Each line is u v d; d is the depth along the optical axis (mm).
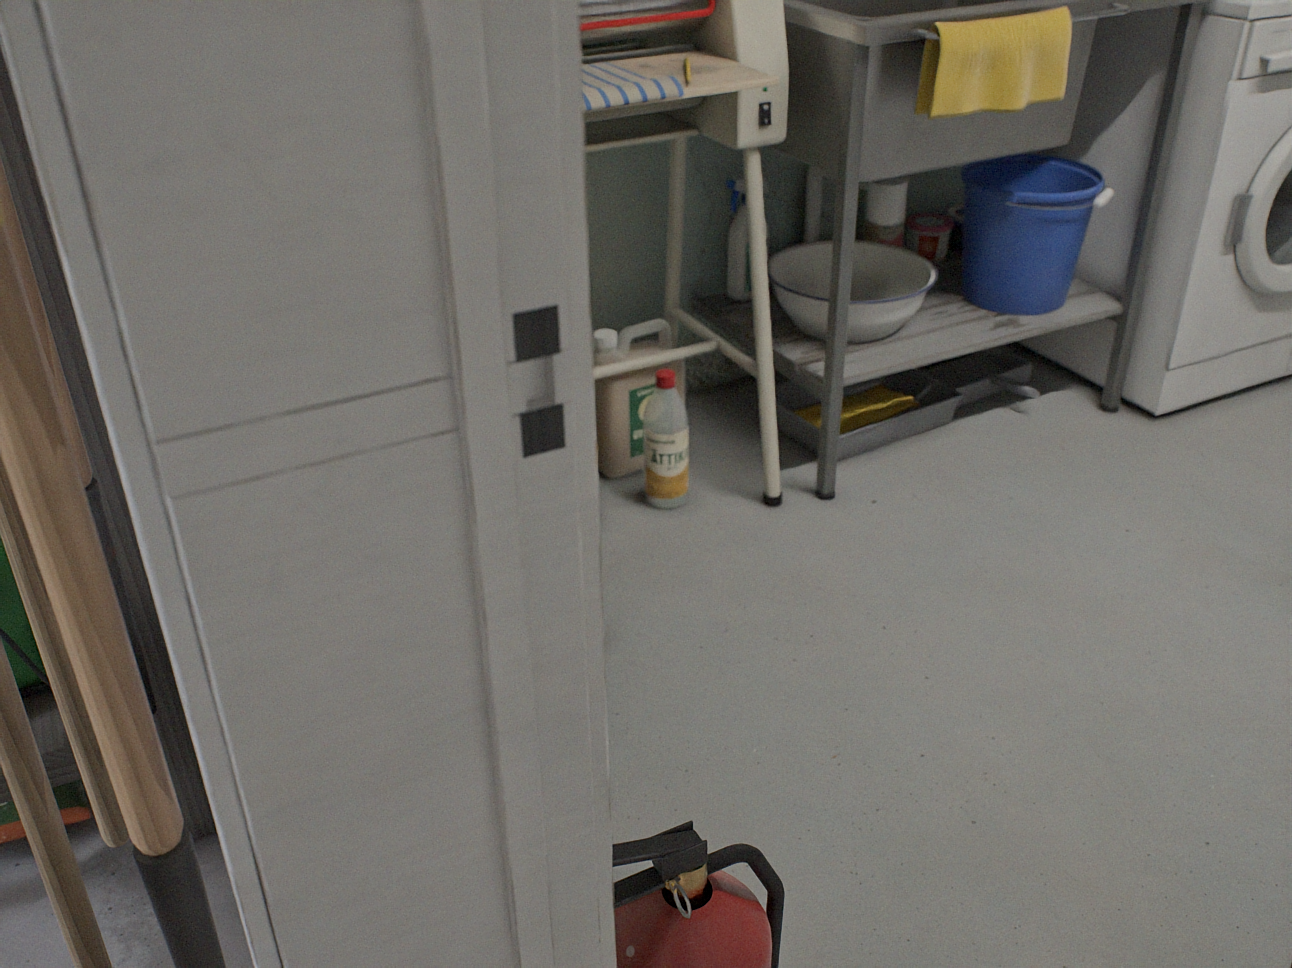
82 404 1309
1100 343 2693
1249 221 2413
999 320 2492
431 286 561
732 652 1971
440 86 509
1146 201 2428
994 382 2700
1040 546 2221
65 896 952
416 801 702
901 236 2716
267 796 651
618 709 1858
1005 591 2104
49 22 444
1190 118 2345
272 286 526
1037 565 2170
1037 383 2788
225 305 521
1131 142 2483
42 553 681
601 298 2556
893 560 2189
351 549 605
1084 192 2363
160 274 502
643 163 2459
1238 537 2239
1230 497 2357
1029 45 1963
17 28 446
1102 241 2616
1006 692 1880
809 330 2417
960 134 2136
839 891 1558
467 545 637
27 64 453
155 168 483
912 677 1913
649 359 2322
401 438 590
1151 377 2589
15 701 863
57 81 461
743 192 2600
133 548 1411
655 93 1760
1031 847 1615
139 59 463
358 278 543
